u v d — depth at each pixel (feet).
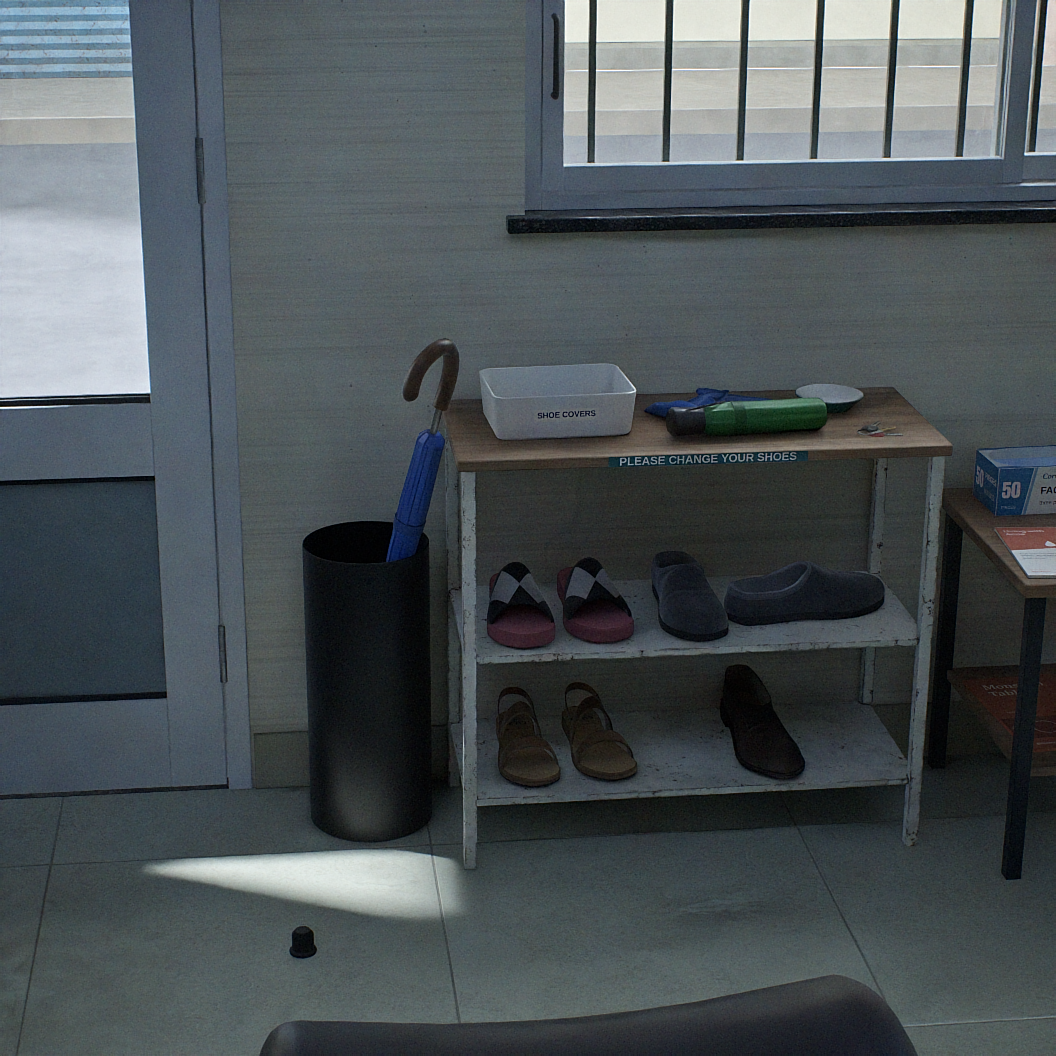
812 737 11.728
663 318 11.390
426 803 11.539
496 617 11.053
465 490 10.432
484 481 11.575
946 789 12.020
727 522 11.819
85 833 11.488
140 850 11.311
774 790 11.197
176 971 10.188
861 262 11.415
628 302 11.338
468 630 10.678
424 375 11.339
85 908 10.742
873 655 12.048
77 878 11.029
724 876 11.076
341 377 11.290
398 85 10.822
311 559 10.999
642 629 11.100
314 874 11.079
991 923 10.637
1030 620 10.566
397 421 11.406
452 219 11.081
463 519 10.482
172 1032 9.700
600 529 11.745
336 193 10.966
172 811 11.731
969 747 12.427
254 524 11.503
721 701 11.952
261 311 11.123
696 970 10.215
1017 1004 9.947
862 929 10.578
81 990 10.027
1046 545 10.914
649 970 10.213
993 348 11.664
